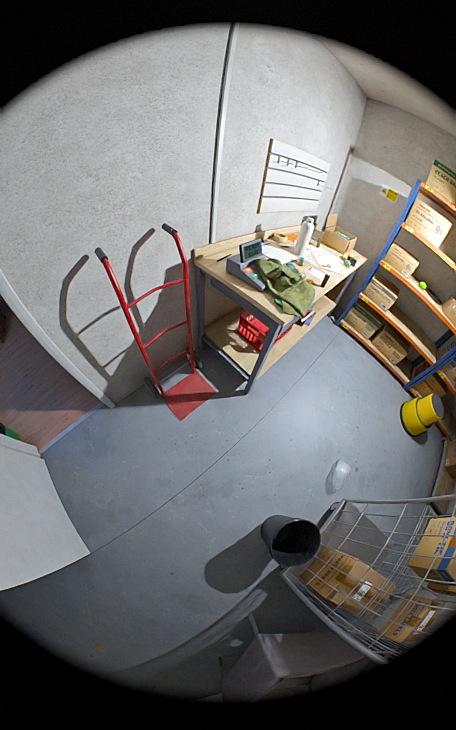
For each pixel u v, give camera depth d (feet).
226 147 1.843
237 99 1.089
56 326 2.186
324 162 3.032
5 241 0.923
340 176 3.936
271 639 1.023
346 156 3.217
